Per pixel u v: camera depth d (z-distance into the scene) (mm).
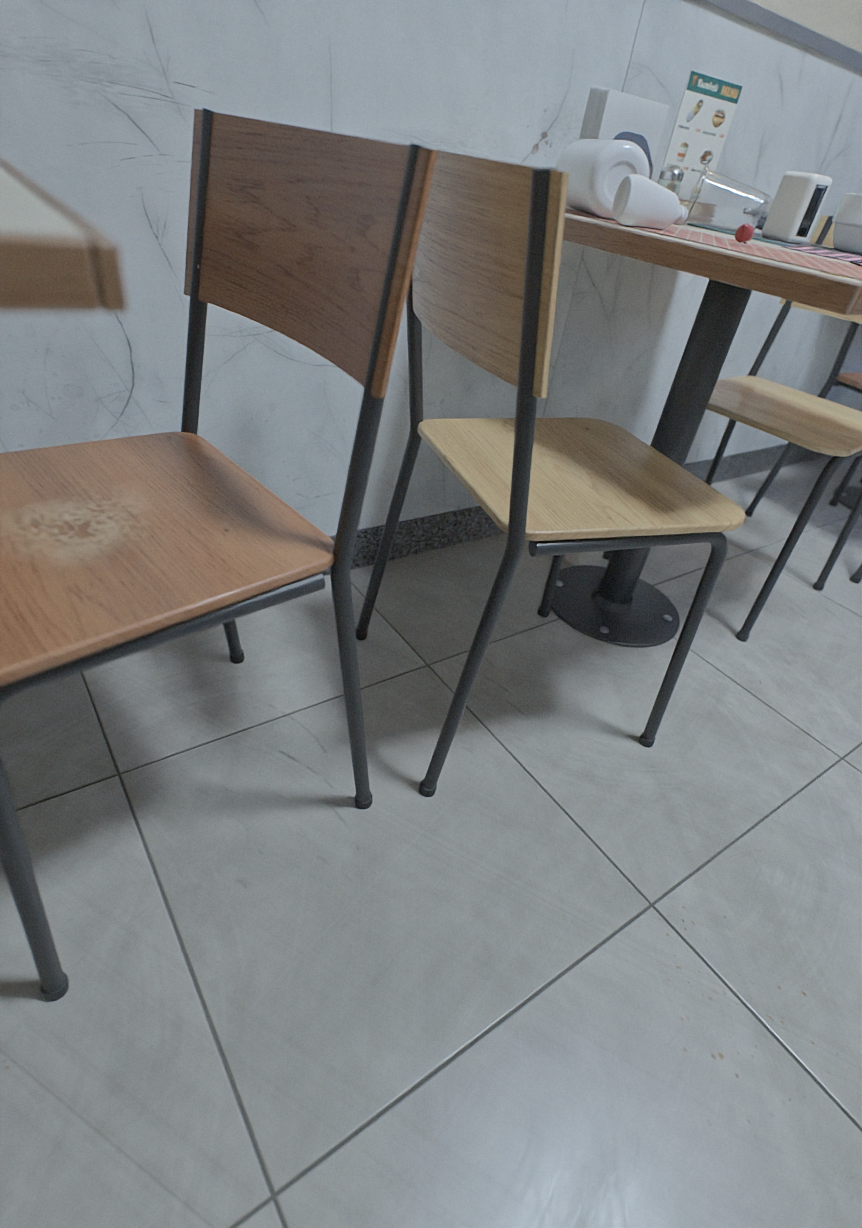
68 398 946
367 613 1224
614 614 1439
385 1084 673
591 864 922
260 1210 582
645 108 1067
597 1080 703
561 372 1500
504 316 634
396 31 923
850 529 1564
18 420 925
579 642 1355
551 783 1034
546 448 988
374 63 930
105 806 890
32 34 722
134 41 773
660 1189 634
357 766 880
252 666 1158
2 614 514
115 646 529
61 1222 559
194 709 1056
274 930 785
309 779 974
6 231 259
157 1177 591
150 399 1013
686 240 821
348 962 767
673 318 1619
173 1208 576
